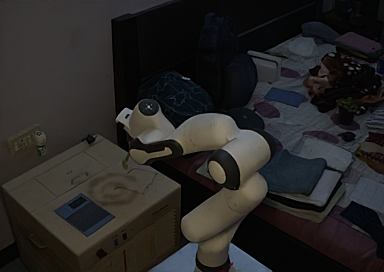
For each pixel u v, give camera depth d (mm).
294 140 2441
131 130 1771
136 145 1644
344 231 1924
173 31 2530
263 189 1422
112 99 2502
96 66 2327
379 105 2710
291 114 2639
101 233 1808
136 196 1984
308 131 2510
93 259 1796
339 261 1928
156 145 1571
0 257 2295
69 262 1806
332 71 2725
